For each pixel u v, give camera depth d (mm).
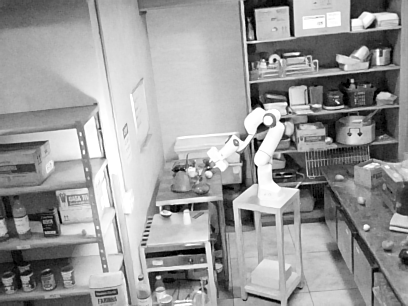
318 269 4634
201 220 3964
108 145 3152
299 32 4815
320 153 5480
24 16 2911
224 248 4285
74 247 3367
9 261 3426
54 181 2817
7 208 3277
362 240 3785
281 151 5248
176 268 3732
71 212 3042
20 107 3083
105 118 3097
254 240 5283
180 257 3702
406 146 5208
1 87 3045
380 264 3358
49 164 2928
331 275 4520
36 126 2651
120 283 2689
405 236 3661
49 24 2923
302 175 5571
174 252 3915
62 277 3013
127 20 4151
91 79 3021
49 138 3143
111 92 3198
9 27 2931
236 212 4019
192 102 5577
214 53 5404
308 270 4635
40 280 3131
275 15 4817
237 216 4026
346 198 4385
